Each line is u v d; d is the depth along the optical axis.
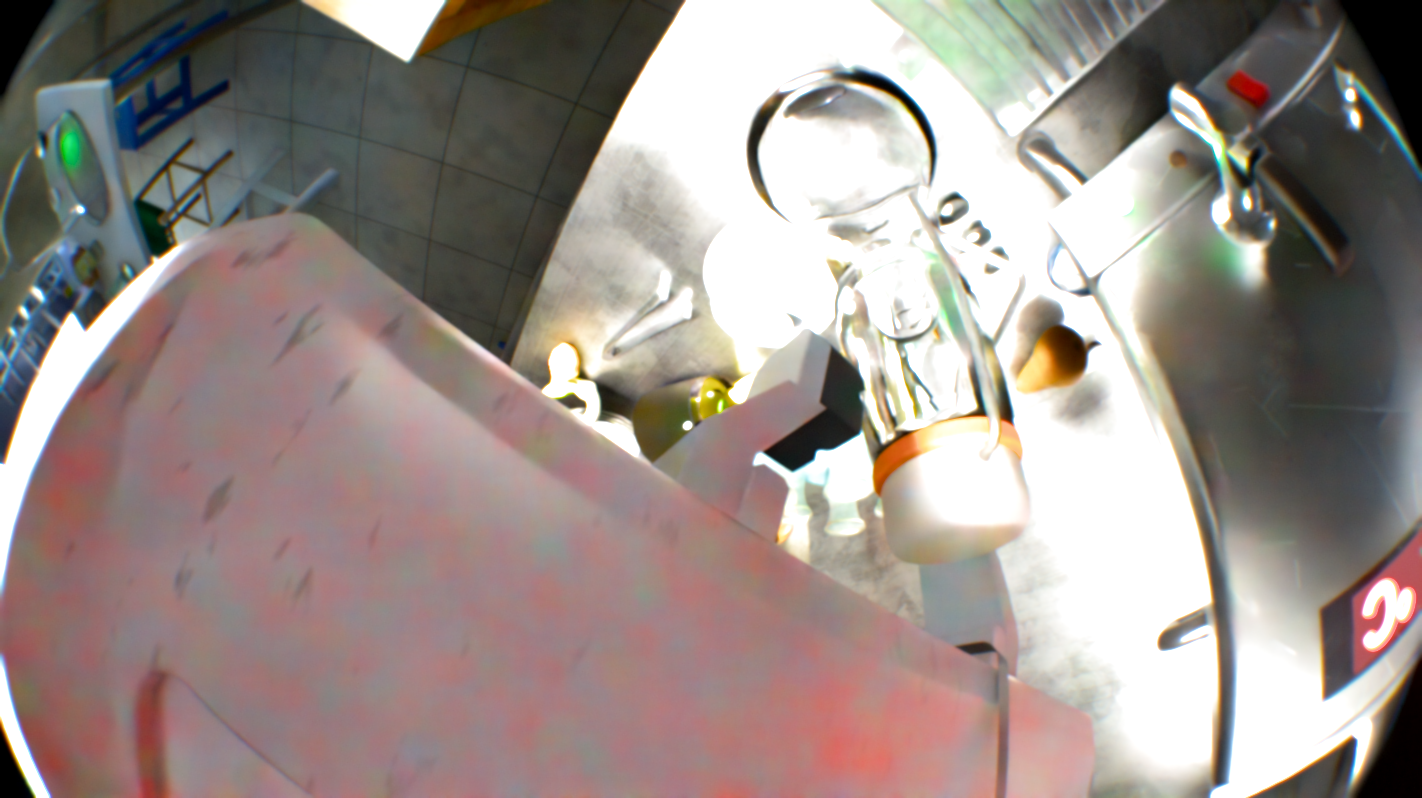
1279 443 0.057
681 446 0.055
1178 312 0.111
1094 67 0.156
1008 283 0.344
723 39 0.210
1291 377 0.053
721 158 0.285
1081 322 0.364
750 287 0.294
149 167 0.630
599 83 0.899
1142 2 0.083
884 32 0.190
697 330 0.438
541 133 1.014
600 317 0.429
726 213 0.325
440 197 1.163
